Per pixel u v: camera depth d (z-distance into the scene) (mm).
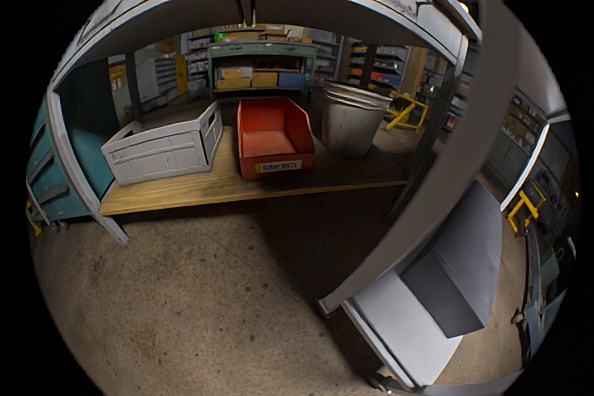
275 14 312
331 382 255
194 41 2427
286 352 316
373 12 170
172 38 1789
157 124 500
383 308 240
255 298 418
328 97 503
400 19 170
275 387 236
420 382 118
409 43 331
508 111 1304
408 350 175
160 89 1718
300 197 741
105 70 213
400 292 262
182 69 2439
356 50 2417
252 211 652
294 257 532
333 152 623
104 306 206
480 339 238
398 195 615
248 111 614
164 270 408
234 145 590
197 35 2240
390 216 708
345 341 346
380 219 696
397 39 342
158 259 428
